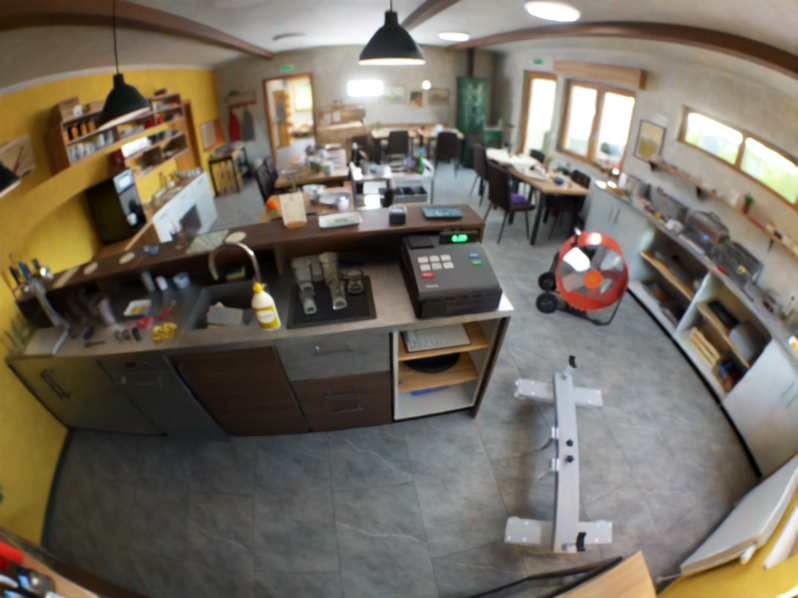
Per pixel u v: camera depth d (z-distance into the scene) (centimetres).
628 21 125.6
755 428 108.2
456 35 347.7
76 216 172.9
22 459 80.3
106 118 61.0
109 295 131.3
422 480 152.2
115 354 102.8
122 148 206.9
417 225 136.5
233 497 137.9
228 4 134.1
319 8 209.3
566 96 371.4
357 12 239.5
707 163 175.6
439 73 537.6
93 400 123.2
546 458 156.1
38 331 106.0
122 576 79.5
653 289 264.4
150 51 183.7
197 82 386.7
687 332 212.2
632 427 162.1
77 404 123.8
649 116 230.5
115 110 61.3
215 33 197.9
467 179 540.3
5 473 58.9
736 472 107.6
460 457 162.0
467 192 483.4
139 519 112.8
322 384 137.6
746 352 130.6
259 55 379.0
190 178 350.9
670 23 90.8
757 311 116.1
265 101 516.3
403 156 627.9
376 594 103.2
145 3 82.3
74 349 101.4
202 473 146.3
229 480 145.7
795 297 97.9
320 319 119.6
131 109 65.5
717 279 175.6
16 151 82.5
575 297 254.4
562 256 229.6
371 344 125.7
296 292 133.0
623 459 145.9
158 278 137.0
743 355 133.8
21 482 70.8
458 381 159.5
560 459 136.3
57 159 126.7
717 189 172.4
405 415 172.4
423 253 125.5
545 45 331.2
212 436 158.1
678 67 160.5
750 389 120.3
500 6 190.2
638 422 164.1
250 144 569.2
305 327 116.8
